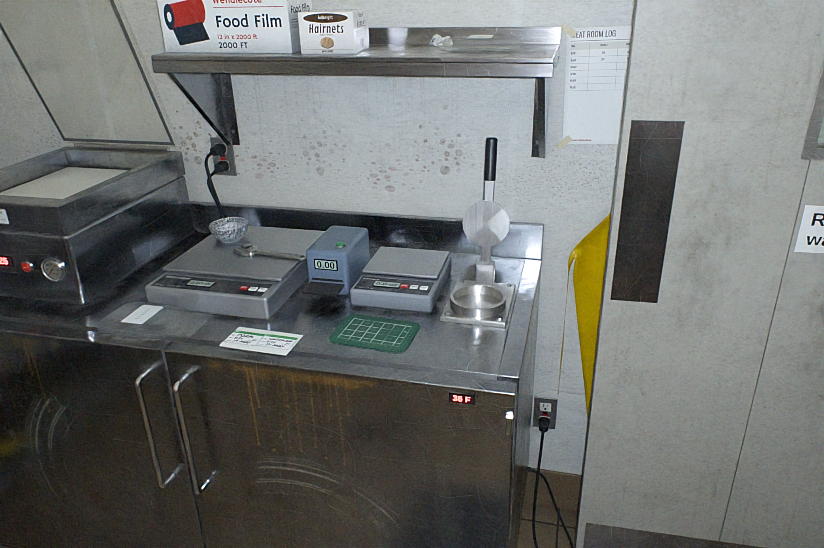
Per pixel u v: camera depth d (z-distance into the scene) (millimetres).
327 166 1863
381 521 1467
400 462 1379
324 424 1388
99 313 1565
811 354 1417
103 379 1497
